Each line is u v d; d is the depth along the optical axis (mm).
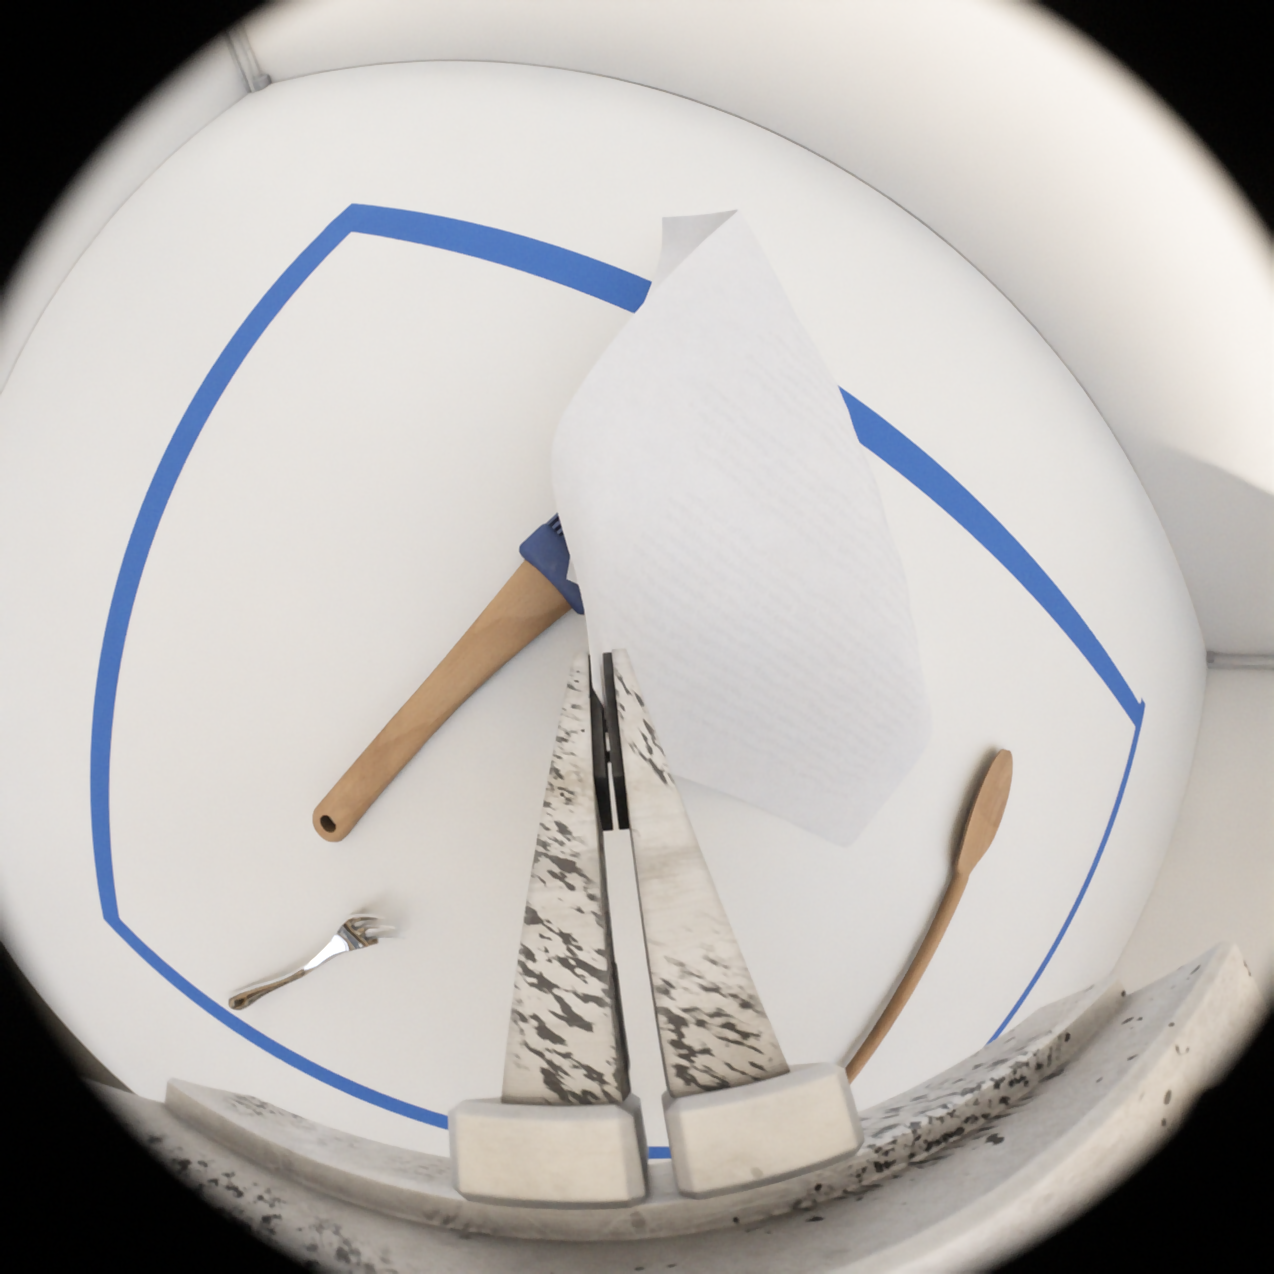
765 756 176
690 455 139
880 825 194
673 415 133
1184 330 123
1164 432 221
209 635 134
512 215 165
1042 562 228
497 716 162
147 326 112
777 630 164
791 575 160
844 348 199
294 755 143
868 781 183
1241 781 243
